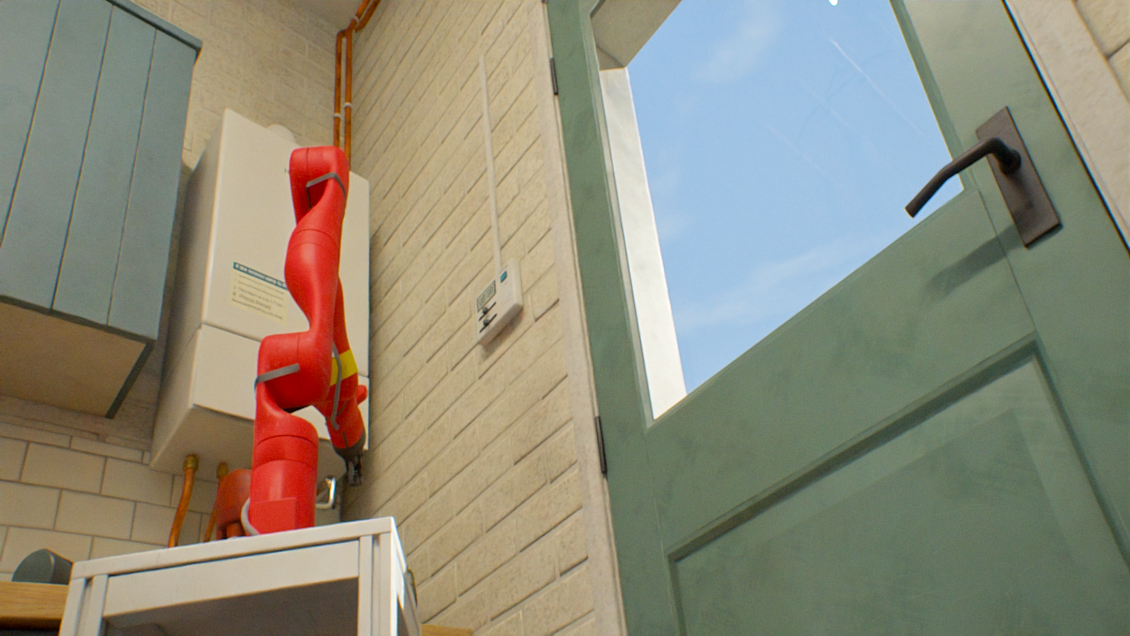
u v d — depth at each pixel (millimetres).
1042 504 904
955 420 999
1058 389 914
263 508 1104
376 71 2806
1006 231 993
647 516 1352
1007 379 966
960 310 1016
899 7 1187
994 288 990
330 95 2884
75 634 895
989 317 987
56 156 1764
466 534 1762
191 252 2093
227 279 1954
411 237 2313
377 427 2213
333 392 1544
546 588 1518
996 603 918
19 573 1332
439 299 2095
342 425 1632
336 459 2051
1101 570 856
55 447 1837
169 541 1888
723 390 1281
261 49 2740
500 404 1770
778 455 1176
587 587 1430
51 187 1731
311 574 936
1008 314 971
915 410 1037
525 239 1838
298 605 1084
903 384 1052
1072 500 888
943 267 1045
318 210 1423
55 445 1839
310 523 1132
